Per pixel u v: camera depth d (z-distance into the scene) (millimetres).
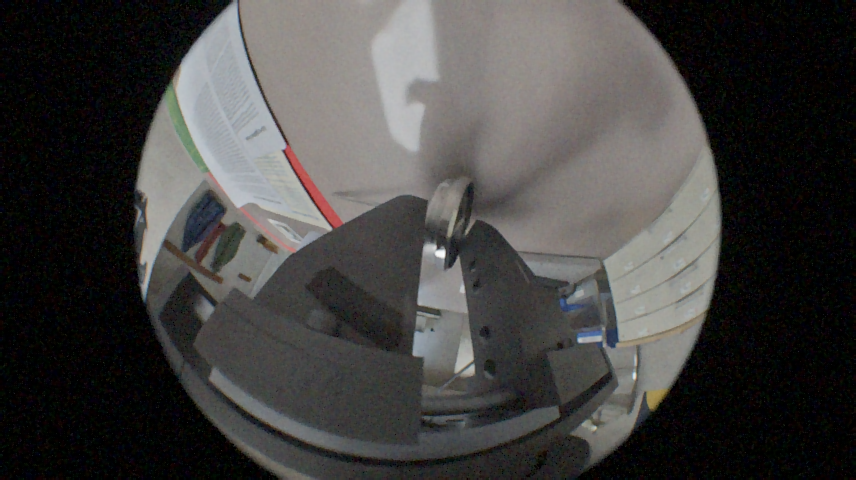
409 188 103
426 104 59
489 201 96
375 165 93
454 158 78
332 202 139
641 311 299
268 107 63
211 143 89
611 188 59
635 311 336
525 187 80
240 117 65
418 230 57
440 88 52
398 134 74
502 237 81
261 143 87
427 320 3347
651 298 264
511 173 76
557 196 78
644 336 223
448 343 2979
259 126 73
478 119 59
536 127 54
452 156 78
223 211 1111
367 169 97
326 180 114
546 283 147
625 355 396
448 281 251
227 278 1198
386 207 62
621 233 79
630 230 73
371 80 53
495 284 53
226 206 1200
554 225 97
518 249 132
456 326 3204
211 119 60
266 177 128
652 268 301
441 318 3352
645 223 61
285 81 50
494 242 72
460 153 75
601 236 90
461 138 69
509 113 53
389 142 78
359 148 84
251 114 64
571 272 124
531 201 87
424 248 68
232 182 163
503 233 119
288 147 90
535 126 54
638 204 55
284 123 73
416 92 55
